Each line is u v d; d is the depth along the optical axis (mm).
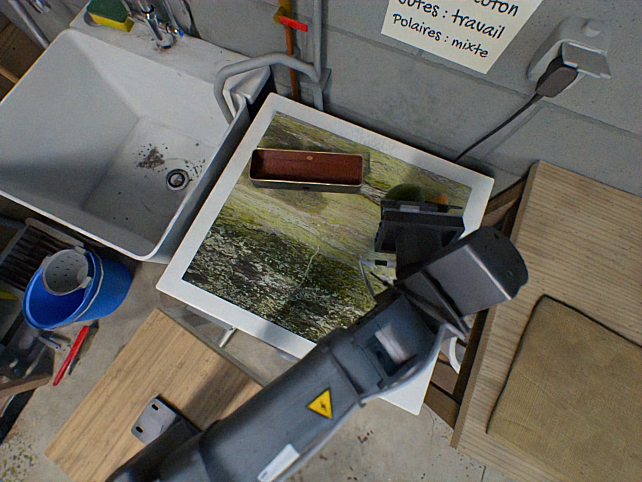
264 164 619
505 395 480
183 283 561
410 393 514
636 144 487
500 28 415
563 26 369
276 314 544
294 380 209
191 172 949
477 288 225
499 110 539
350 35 528
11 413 1258
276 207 598
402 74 557
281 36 597
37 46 1157
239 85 666
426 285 243
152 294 1389
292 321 541
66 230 1468
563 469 450
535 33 404
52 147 779
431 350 233
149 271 1417
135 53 687
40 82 699
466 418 478
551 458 452
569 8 364
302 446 196
